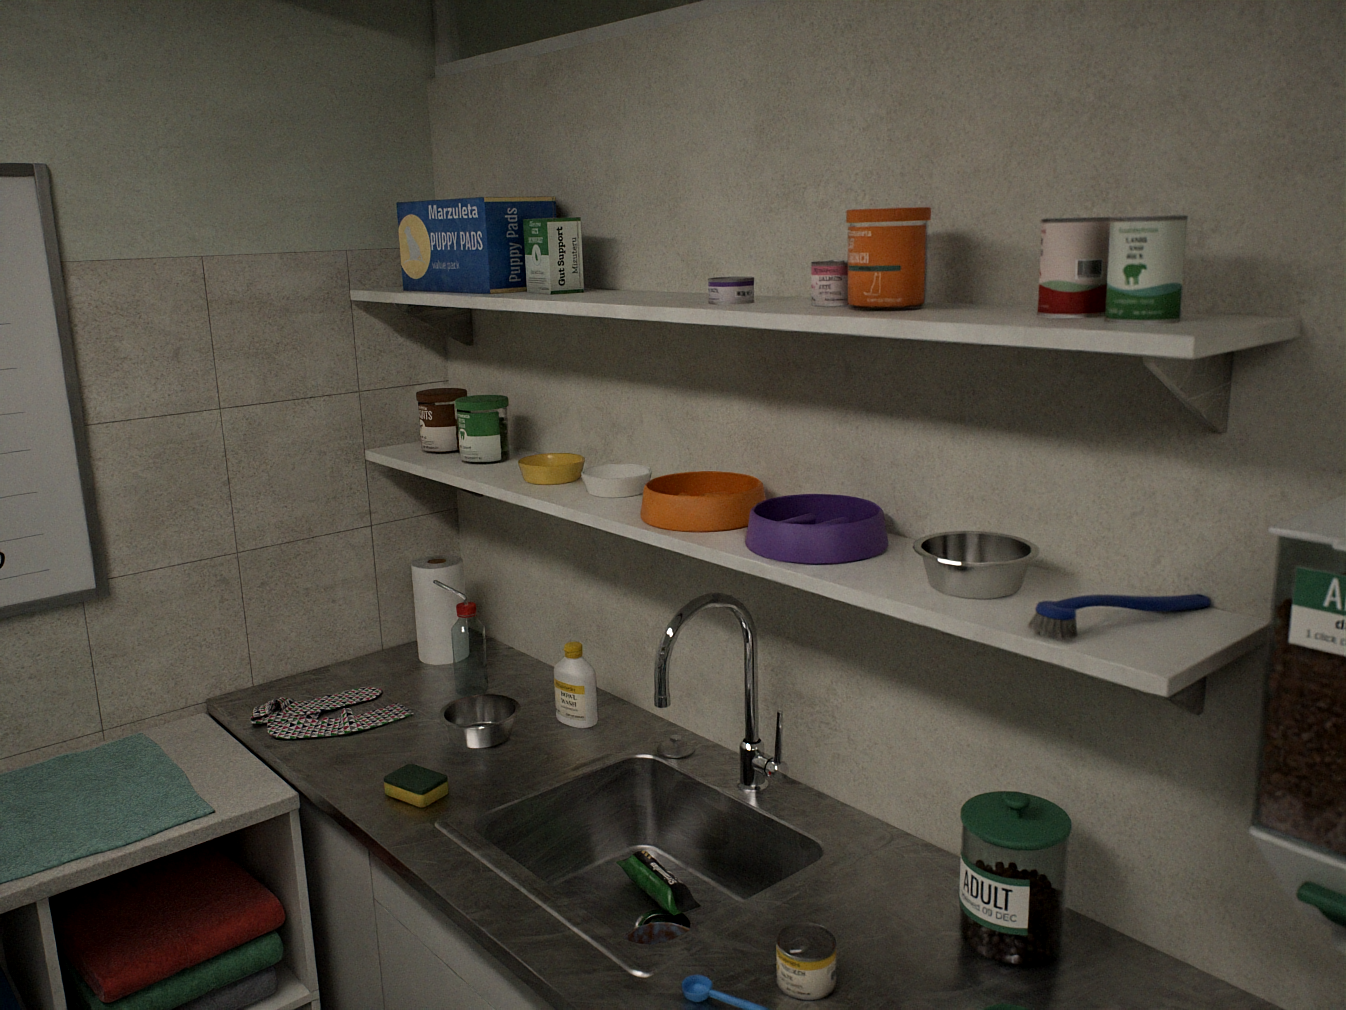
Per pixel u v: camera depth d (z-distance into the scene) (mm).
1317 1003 1334
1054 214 1417
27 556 2112
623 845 2068
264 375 2355
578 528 2330
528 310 1906
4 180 1995
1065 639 1261
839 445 1752
